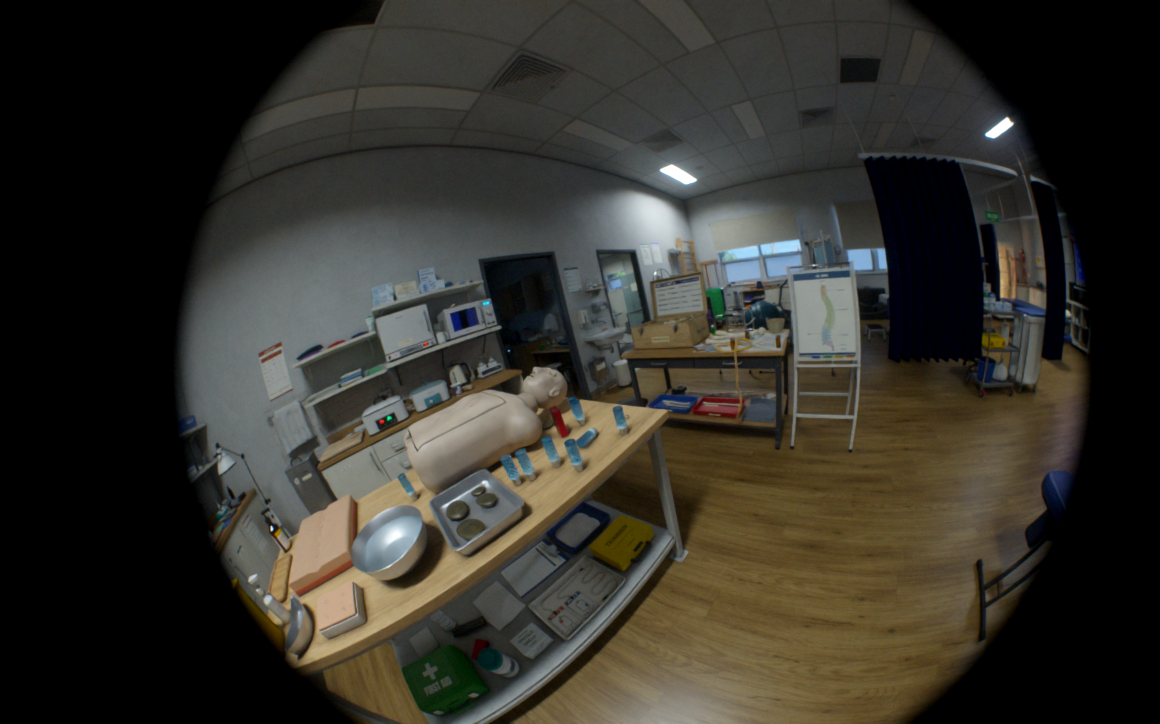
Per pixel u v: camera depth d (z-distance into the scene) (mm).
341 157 865
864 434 1513
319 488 798
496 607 716
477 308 2034
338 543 274
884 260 3962
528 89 1443
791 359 3413
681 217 6081
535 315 4771
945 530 478
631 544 984
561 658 507
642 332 2321
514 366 4739
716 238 6083
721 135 2922
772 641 533
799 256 5282
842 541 851
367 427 1176
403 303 1633
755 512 1281
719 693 371
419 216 1767
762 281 5854
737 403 2178
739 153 3544
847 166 3489
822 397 2235
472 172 2123
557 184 3099
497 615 673
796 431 1888
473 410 719
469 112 1441
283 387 791
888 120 1413
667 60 1334
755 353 1626
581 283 3530
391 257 1617
